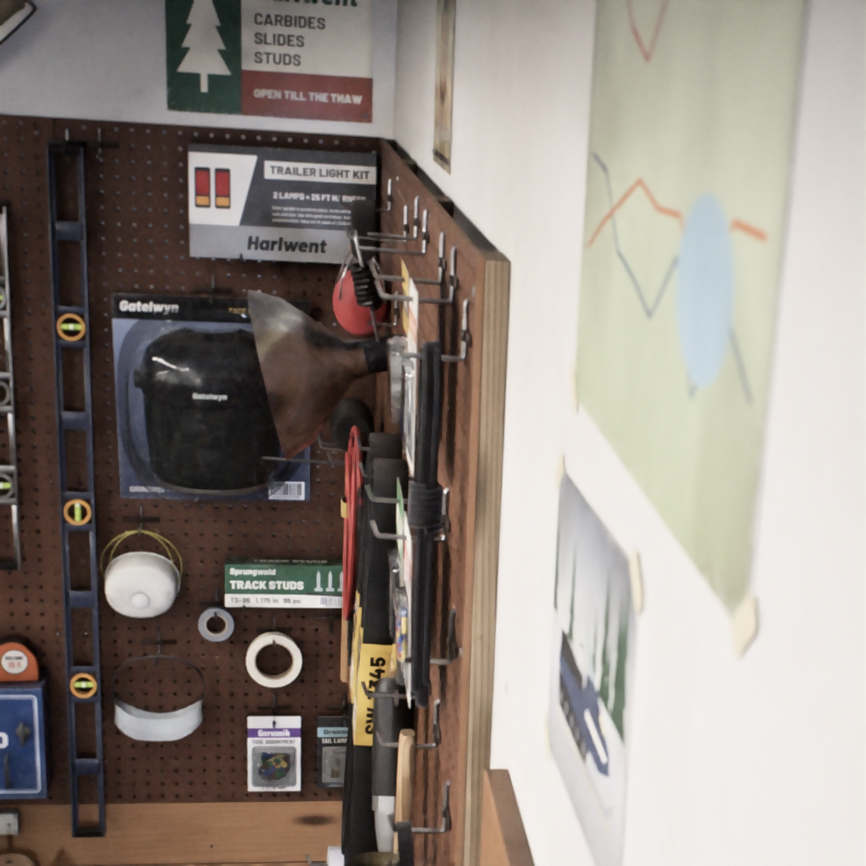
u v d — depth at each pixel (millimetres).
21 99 2789
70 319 2889
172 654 3132
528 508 1137
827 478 487
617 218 811
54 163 2779
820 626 493
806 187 509
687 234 662
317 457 3038
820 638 493
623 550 795
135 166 2829
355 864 1457
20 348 2890
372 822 1860
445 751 1484
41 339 2891
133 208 2873
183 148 2834
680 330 673
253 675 3101
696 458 645
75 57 2784
